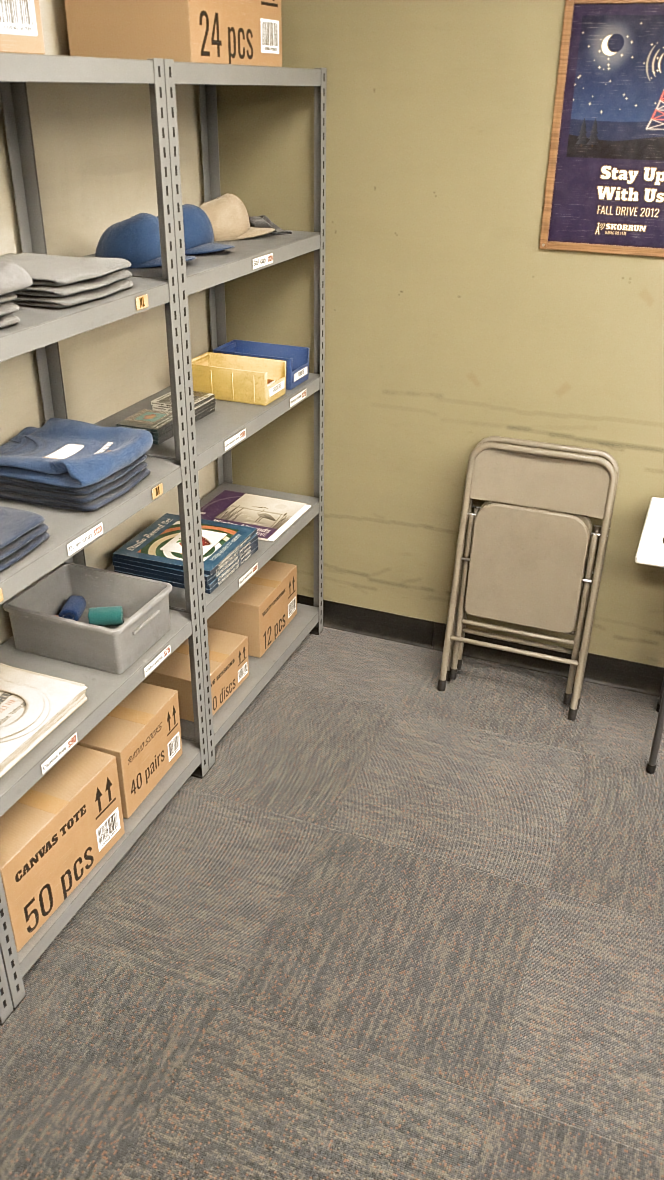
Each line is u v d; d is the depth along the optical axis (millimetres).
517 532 2983
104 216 2550
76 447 2221
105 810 2343
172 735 2665
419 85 2676
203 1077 1963
